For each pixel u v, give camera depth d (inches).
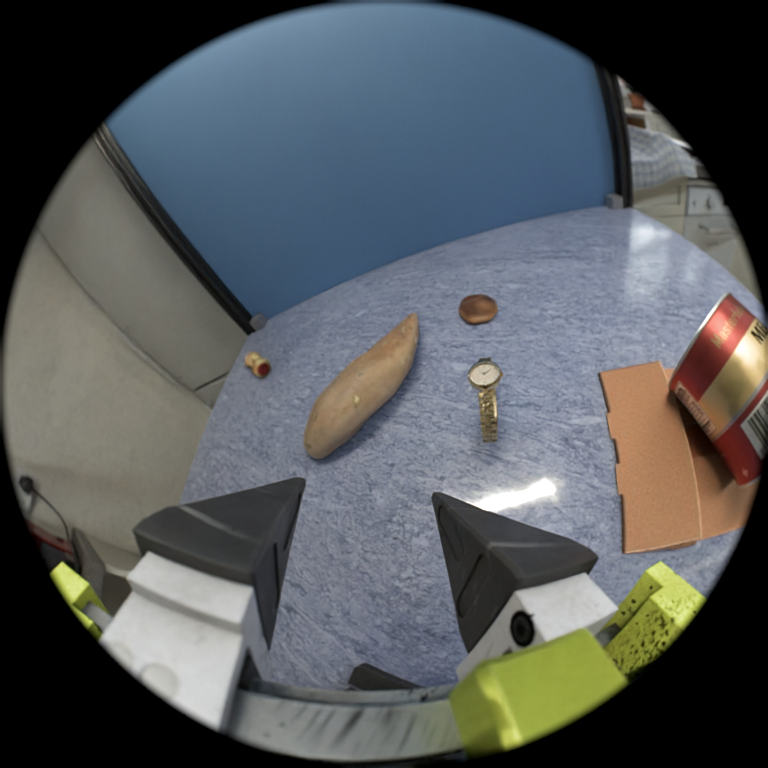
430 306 13.68
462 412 9.09
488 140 11.78
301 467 10.54
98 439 21.46
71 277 18.35
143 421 29.01
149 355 31.88
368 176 14.17
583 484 5.87
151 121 7.71
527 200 14.70
